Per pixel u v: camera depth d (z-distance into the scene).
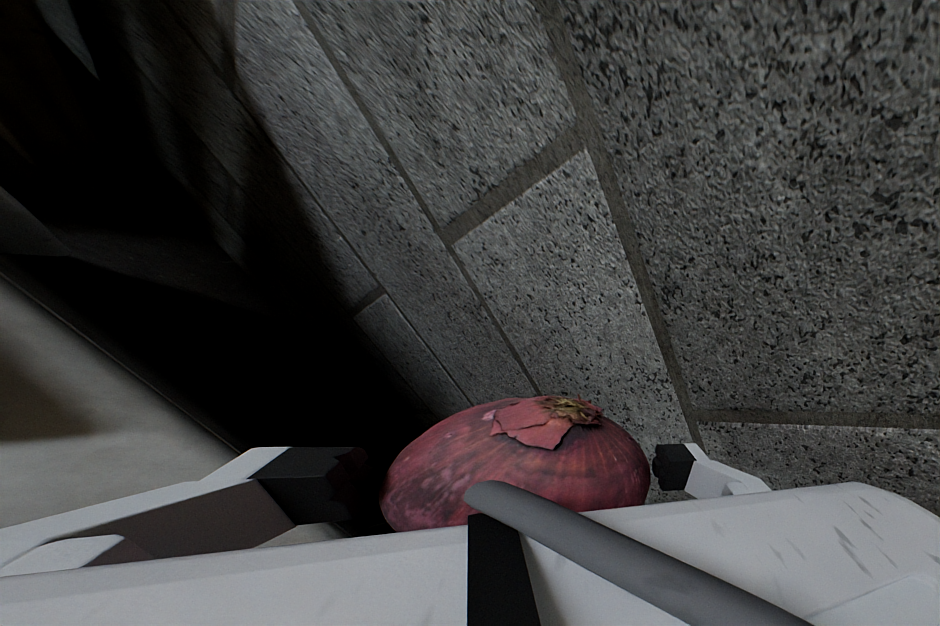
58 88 0.395
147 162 0.547
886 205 0.132
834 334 0.172
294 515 0.066
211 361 0.648
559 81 0.164
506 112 0.187
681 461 0.103
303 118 0.278
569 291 0.248
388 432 0.870
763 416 0.231
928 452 0.186
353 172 0.289
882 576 0.063
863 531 0.076
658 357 0.245
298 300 0.604
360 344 0.580
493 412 0.085
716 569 0.055
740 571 0.055
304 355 0.741
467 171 0.227
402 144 0.241
